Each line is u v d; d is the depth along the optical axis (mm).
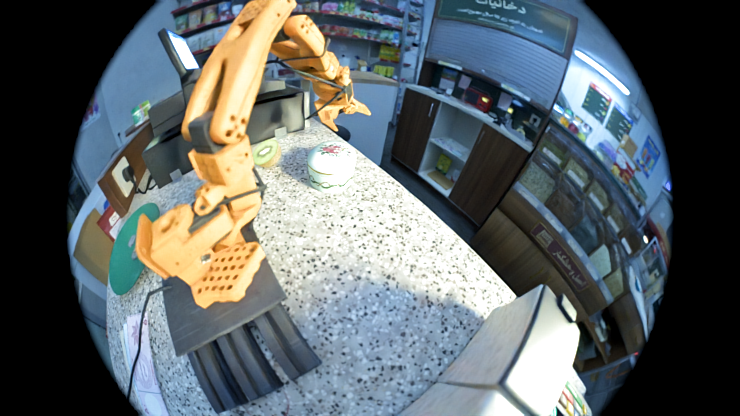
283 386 109
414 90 1359
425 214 281
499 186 1149
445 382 108
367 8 1439
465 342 158
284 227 231
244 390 79
